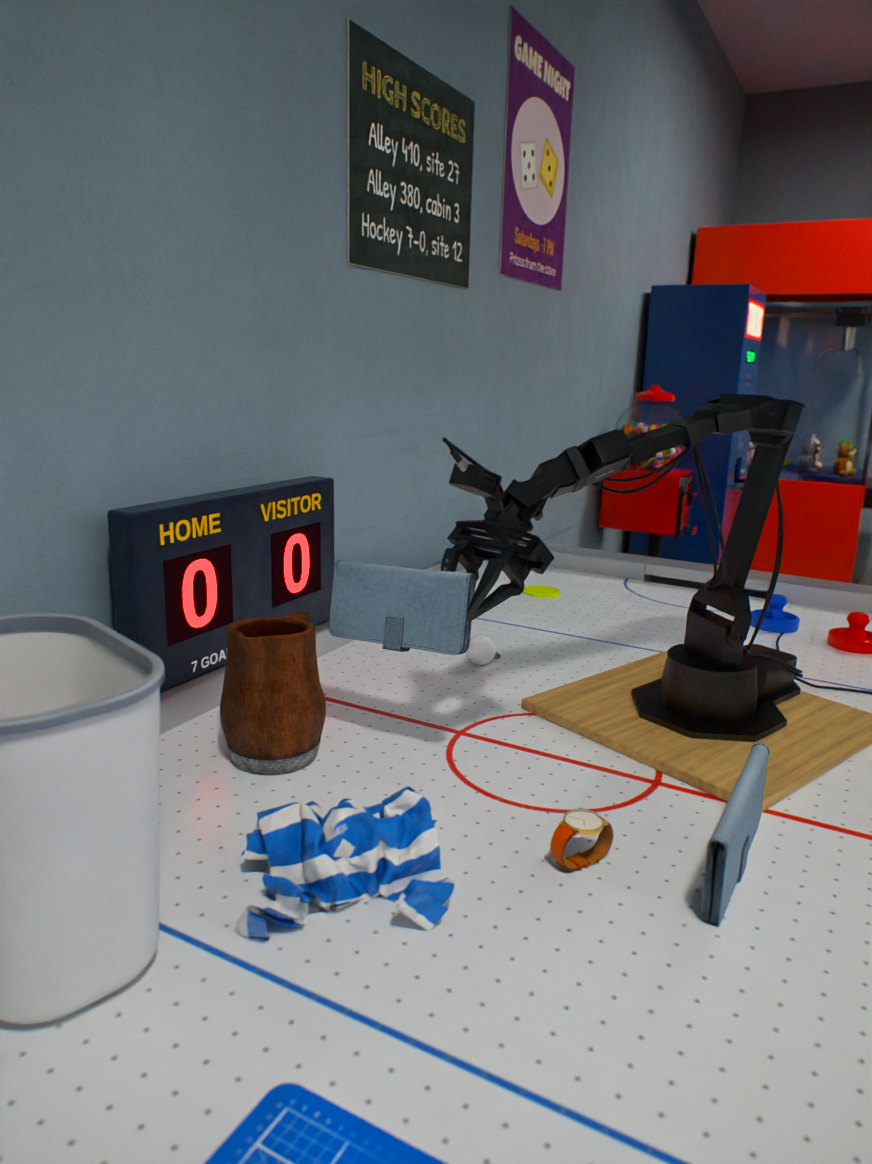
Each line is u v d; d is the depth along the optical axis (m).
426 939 0.728
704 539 3.348
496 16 1.892
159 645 1.110
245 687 0.973
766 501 1.122
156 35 1.087
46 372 1.015
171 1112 0.554
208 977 0.676
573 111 2.373
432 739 1.117
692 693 1.142
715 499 3.295
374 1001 0.656
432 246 1.776
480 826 0.909
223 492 1.224
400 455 1.790
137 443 1.154
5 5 0.908
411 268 1.714
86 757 0.573
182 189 1.161
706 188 3.959
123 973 0.642
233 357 1.297
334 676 1.330
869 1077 0.598
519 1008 0.653
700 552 3.366
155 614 1.096
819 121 4.332
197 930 0.731
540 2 2.083
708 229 3.759
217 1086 0.575
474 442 2.105
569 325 2.588
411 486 1.852
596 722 1.148
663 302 3.233
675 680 1.161
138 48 1.065
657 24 2.941
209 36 1.165
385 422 1.718
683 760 1.044
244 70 1.232
